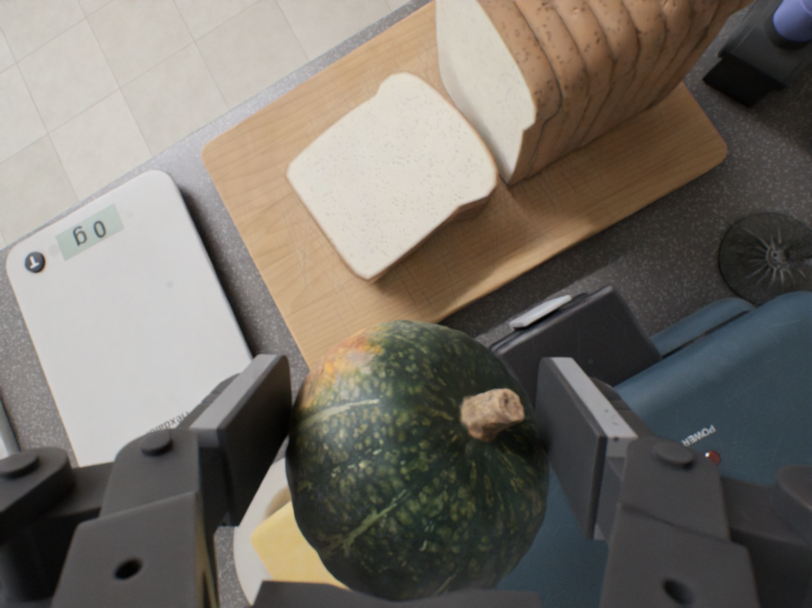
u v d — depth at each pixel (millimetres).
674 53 228
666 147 299
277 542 310
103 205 356
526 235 307
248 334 352
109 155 1411
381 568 85
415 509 84
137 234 351
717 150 294
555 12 191
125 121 1412
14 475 62
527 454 103
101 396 345
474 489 89
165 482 61
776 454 208
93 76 1439
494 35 201
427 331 112
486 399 96
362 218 283
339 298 321
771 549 57
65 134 1437
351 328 319
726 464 211
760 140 312
